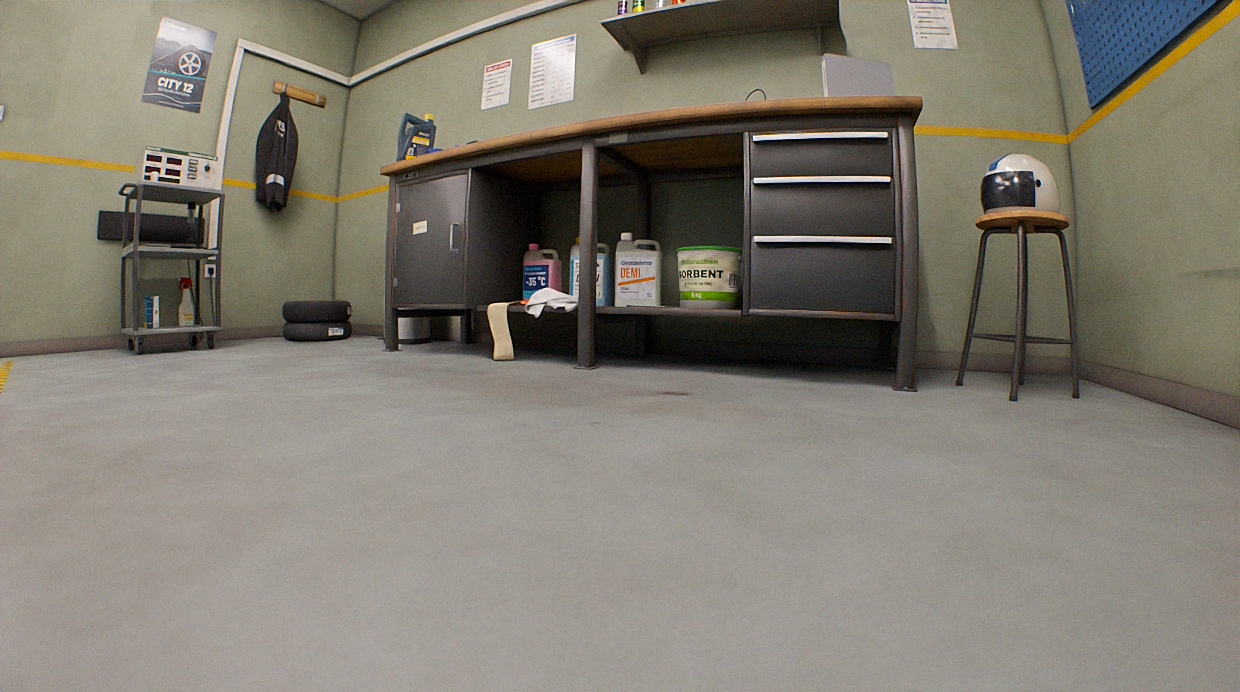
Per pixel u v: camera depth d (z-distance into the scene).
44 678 0.117
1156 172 0.915
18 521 0.238
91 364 1.219
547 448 0.767
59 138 1.289
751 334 2.130
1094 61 1.127
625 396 1.233
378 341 2.693
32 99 1.089
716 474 0.659
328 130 3.067
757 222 1.471
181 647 0.202
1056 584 0.300
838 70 1.567
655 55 2.214
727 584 0.378
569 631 0.312
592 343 1.740
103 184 1.598
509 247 2.192
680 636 0.309
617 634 0.311
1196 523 0.311
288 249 2.888
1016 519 0.439
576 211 2.433
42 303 1.329
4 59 0.892
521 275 2.295
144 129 1.773
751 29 2.006
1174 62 0.709
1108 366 1.272
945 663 0.245
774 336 2.091
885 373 1.704
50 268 1.359
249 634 0.241
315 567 0.349
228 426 0.727
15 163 1.084
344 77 3.069
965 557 0.380
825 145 1.369
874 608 0.324
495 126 2.612
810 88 1.944
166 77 1.818
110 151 1.599
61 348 1.442
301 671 0.224
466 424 0.895
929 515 0.484
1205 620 0.178
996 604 0.296
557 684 0.255
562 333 2.505
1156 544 0.304
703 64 2.125
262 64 2.435
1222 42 0.506
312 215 3.047
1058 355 1.595
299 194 2.920
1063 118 1.493
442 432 0.828
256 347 2.134
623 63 2.283
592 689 0.253
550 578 0.384
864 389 1.354
